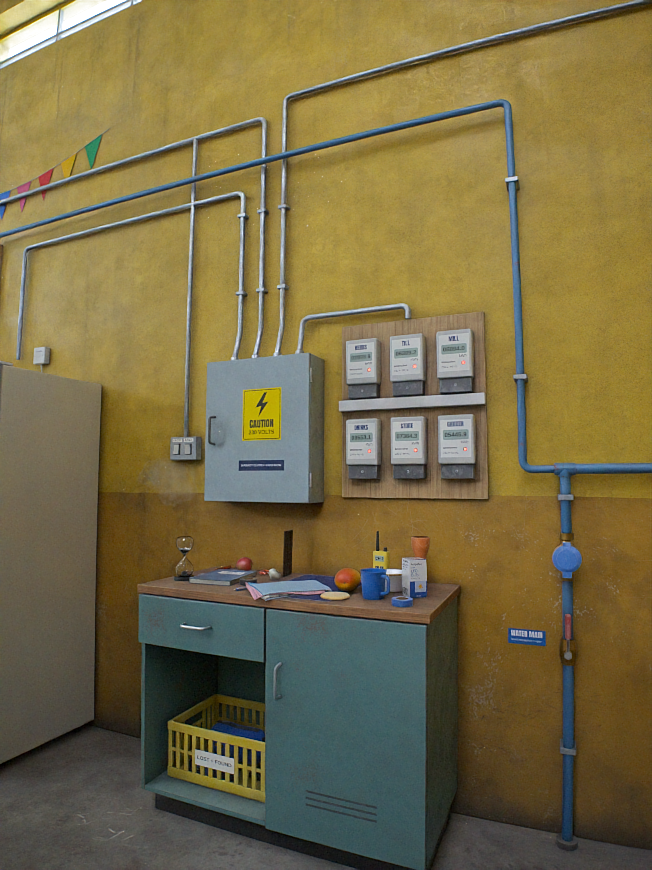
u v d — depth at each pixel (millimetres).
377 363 2061
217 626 1769
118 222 2695
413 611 1539
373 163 2199
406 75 2170
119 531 2576
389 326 2102
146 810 1881
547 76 1945
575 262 1865
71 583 2462
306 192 2313
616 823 1675
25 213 3041
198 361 2467
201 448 2423
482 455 1927
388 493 2053
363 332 2143
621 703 1704
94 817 1826
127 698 2487
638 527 1728
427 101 2126
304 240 2298
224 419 2216
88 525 2567
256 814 1702
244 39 2516
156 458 2519
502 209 1978
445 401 1960
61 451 2440
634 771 1670
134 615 2504
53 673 2347
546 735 1784
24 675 2215
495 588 1890
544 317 1893
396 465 2006
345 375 2159
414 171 2126
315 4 2374
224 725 2074
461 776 1881
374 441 2033
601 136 1857
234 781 1812
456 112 2006
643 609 1702
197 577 1968
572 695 1706
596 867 1563
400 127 2096
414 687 1502
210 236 2496
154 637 1866
